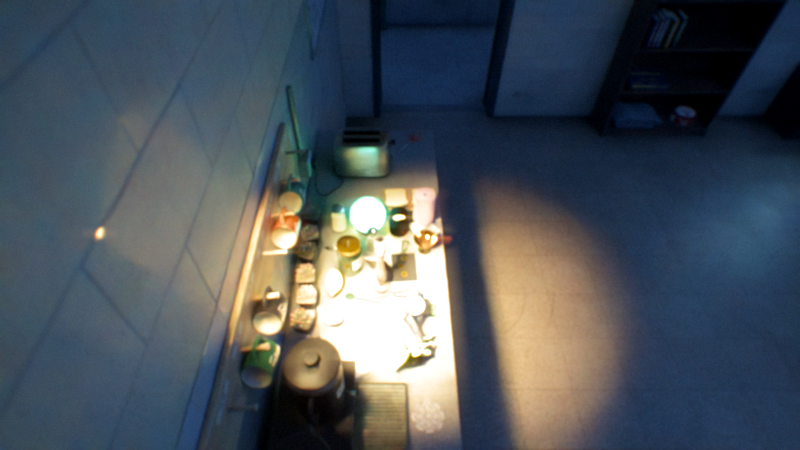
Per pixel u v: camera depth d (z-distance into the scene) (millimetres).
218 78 1103
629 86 3627
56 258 569
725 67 3659
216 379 1064
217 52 1096
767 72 3819
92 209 638
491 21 5293
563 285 2979
